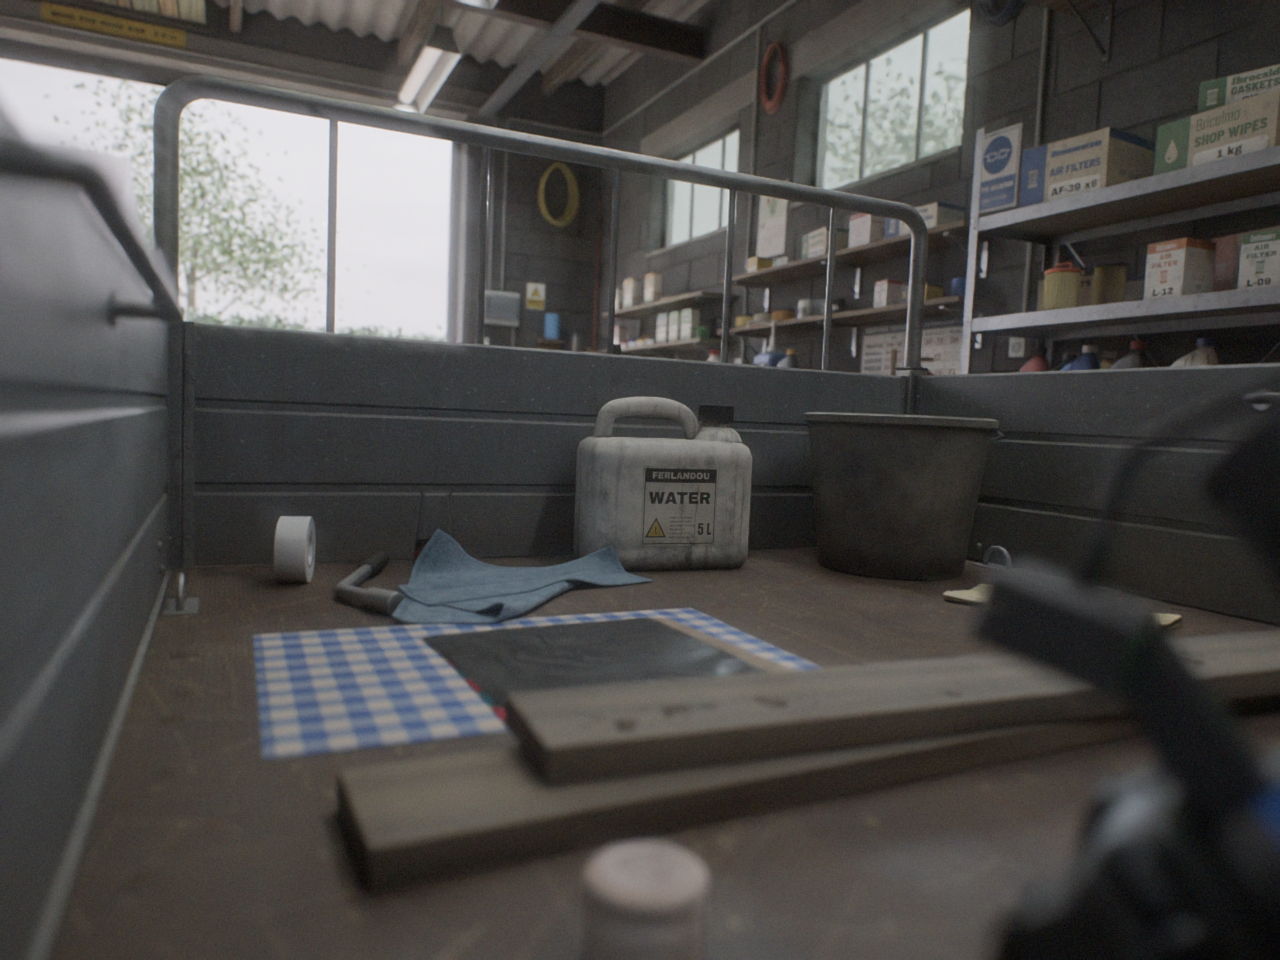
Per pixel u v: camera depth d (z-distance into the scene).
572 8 4.816
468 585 1.065
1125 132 2.662
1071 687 0.618
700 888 0.348
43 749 0.364
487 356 1.295
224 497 1.160
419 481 1.268
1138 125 2.914
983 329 2.964
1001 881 0.432
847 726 0.539
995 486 1.464
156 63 5.863
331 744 0.568
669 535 1.264
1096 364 2.699
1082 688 0.238
